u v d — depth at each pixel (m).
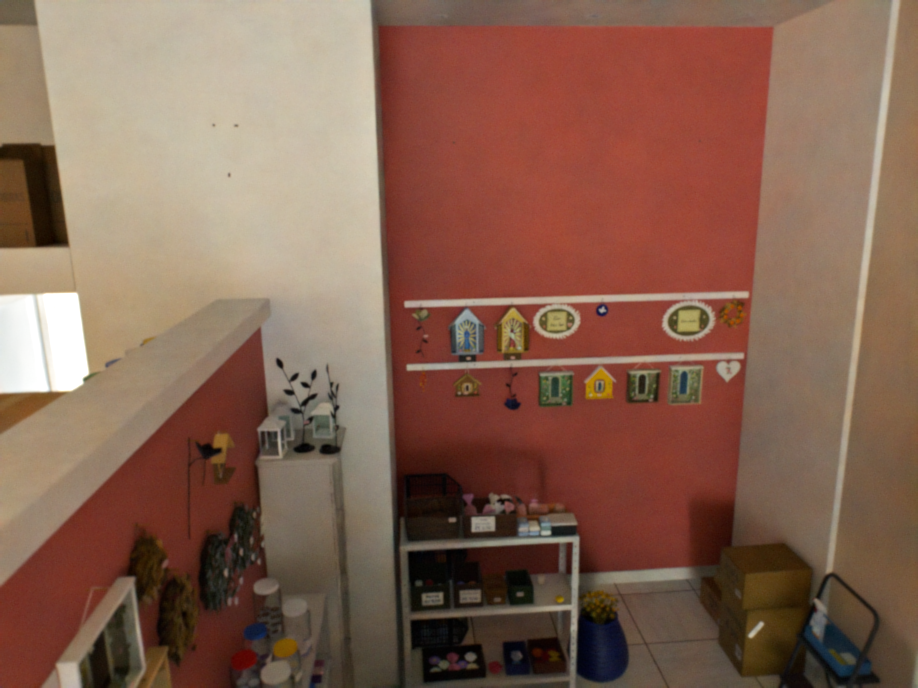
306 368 3.233
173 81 2.906
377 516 3.432
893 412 3.126
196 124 2.952
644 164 4.078
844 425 3.440
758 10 3.566
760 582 3.680
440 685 3.593
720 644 4.043
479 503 3.623
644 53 3.935
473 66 3.876
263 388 3.181
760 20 3.797
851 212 3.320
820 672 3.747
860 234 3.260
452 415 4.336
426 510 3.564
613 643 3.730
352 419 3.308
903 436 3.066
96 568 1.471
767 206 4.094
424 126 3.928
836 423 3.494
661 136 4.049
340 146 3.020
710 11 3.575
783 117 3.888
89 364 3.146
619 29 3.895
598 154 4.043
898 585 3.129
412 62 3.845
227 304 2.985
